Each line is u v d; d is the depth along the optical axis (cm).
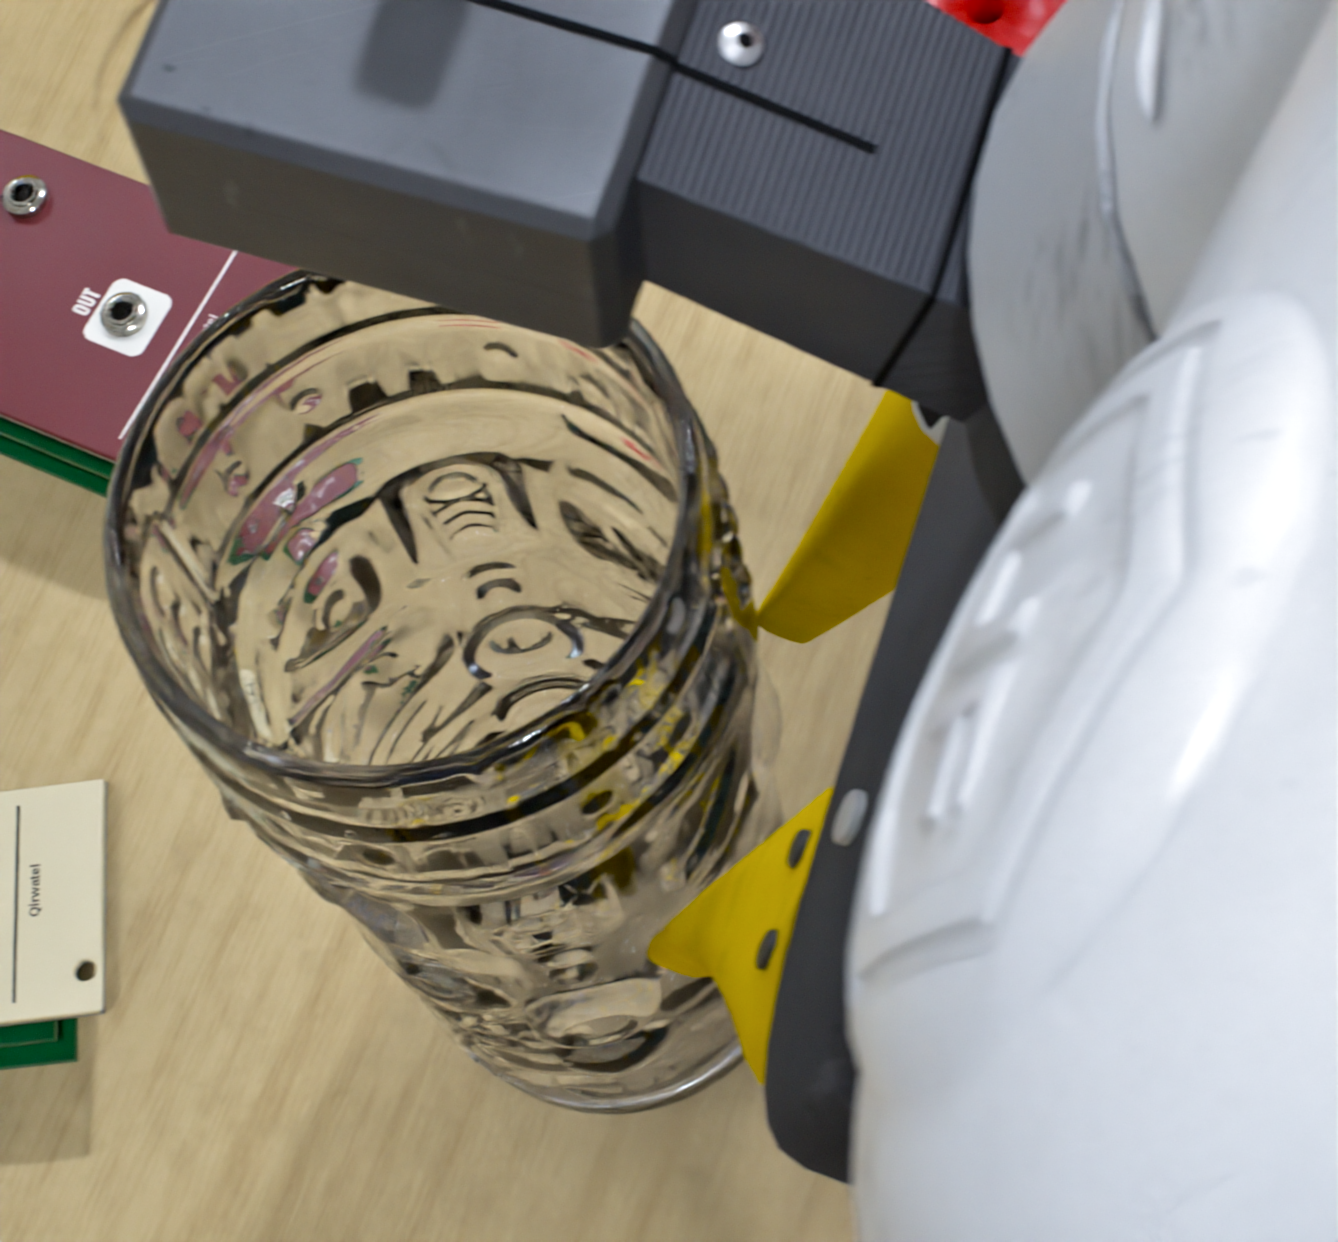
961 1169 14.1
